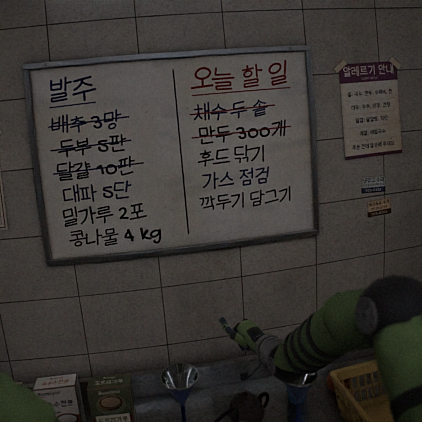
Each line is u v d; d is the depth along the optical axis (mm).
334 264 1113
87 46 987
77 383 925
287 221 1075
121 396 886
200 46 1016
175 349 1086
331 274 1115
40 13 967
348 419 851
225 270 1079
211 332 1092
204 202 1045
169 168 1027
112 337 1063
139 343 1073
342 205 1099
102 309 1052
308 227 1083
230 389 1047
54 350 1049
